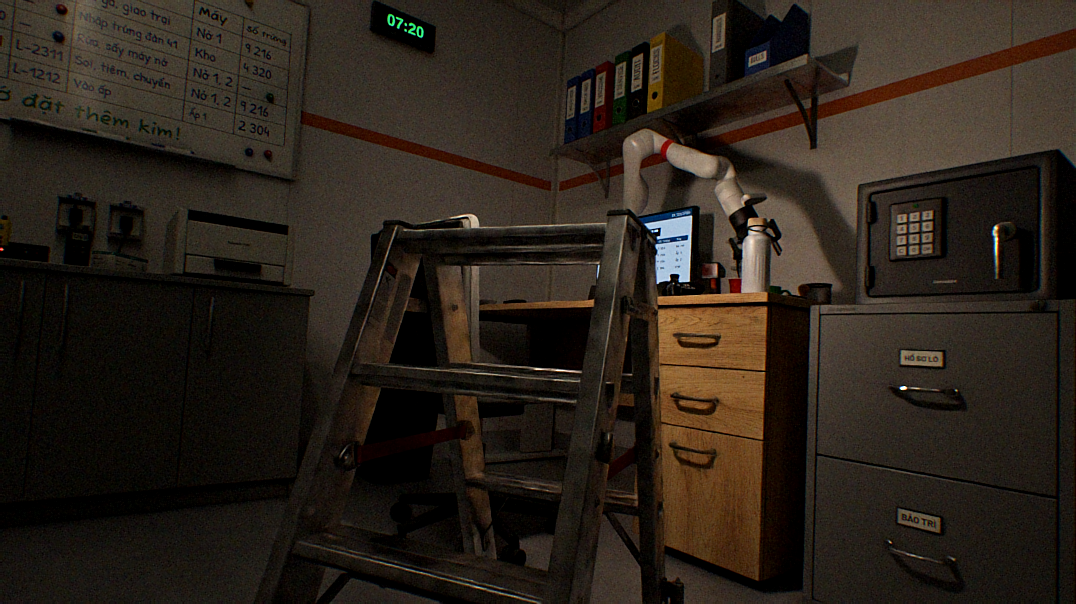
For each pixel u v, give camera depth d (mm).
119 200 2060
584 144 2751
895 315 1241
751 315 1465
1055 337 1032
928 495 1167
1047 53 1605
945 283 1284
